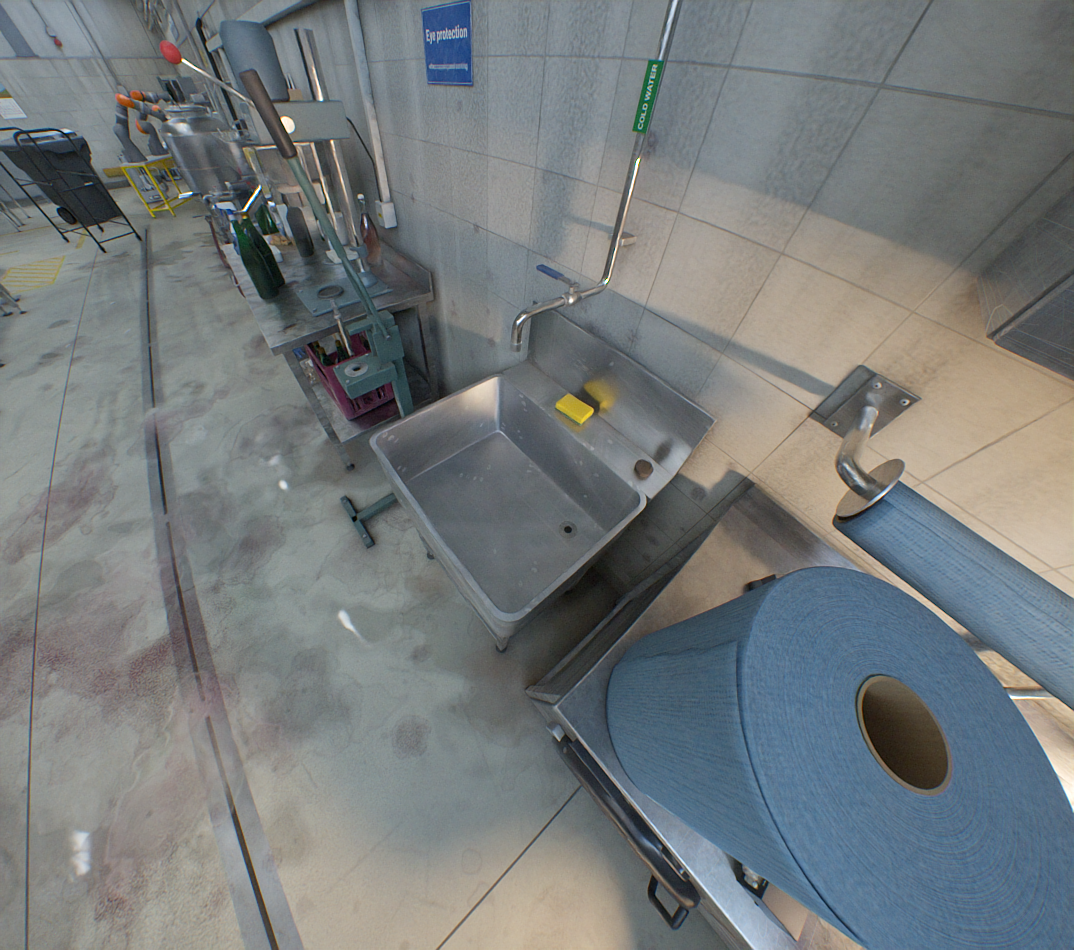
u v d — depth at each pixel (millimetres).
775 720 210
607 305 777
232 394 2089
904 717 229
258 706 1088
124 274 3196
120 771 914
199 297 2905
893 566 344
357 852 876
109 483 1590
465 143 833
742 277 522
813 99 346
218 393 2086
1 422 1783
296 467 1768
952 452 405
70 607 1199
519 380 1033
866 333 426
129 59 4876
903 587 533
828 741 203
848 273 410
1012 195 272
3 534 1350
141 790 893
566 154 641
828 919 157
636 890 863
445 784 1009
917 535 316
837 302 436
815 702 218
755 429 639
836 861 162
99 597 1240
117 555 1361
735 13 353
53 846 781
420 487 1068
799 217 421
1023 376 321
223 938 726
